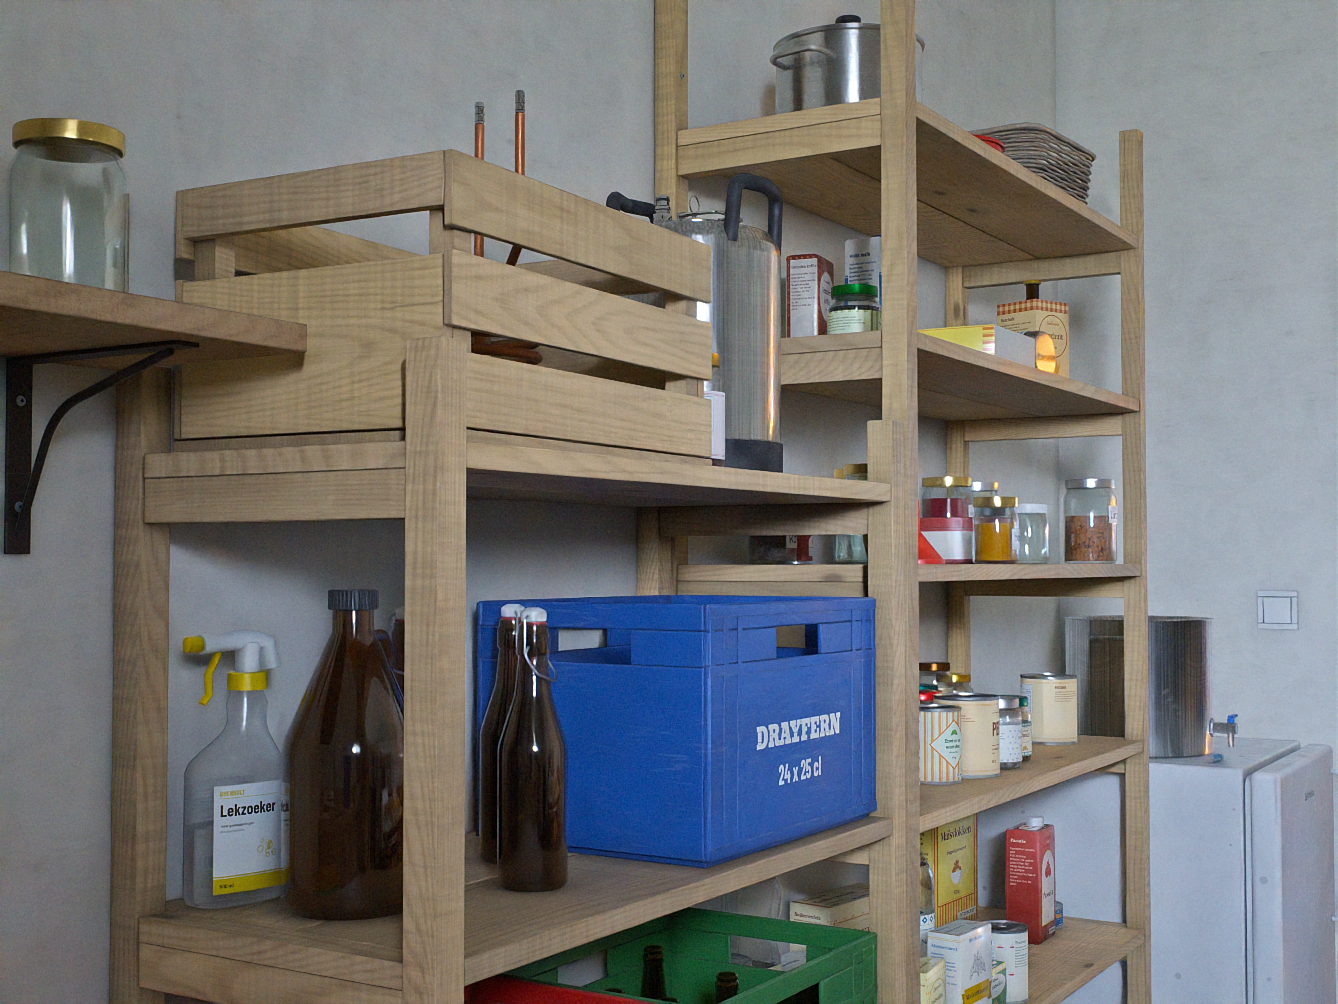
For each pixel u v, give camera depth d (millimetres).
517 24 1979
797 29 2626
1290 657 3445
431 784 1242
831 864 2678
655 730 1668
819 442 2668
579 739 1718
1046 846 2820
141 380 1432
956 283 3127
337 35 1708
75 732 1412
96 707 1431
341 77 1713
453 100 1871
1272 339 3483
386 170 1338
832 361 2086
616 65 2167
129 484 1436
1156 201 3624
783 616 1777
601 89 2135
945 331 2478
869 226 2750
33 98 1387
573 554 2061
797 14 2627
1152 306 3622
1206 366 3555
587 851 1717
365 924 1388
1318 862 3162
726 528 2110
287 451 1338
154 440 1443
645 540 2172
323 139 1688
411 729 1254
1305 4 3467
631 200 2008
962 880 2934
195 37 1542
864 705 1949
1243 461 3508
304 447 1328
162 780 1443
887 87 2051
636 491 1700
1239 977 2888
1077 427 2996
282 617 1626
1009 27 3491
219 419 1421
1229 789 2906
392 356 1329
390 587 1764
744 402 1861
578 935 1399
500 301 1361
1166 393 3600
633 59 2203
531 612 1547
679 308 1679
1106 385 3672
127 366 1418
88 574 1426
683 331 1649
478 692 1792
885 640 1982
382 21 1769
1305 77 3463
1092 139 3706
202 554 1538
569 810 1722
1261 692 3474
